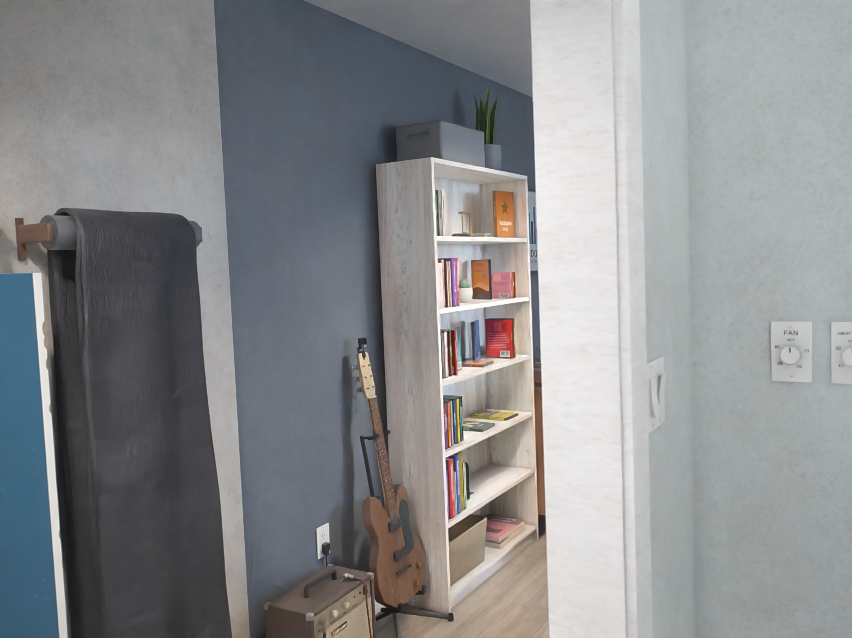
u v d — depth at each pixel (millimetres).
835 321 1347
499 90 3958
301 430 2611
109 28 1965
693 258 1469
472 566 3177
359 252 2900
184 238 1966
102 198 1947
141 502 1812
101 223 1767
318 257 2690
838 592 1378
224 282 2307
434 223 2849
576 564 1134
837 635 1384
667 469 1319
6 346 1589
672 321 1351
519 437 3697
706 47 1428
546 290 1126
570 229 1099
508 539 3475
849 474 1354
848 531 1361
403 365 2968
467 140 3106
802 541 1403
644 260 1132
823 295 1354
